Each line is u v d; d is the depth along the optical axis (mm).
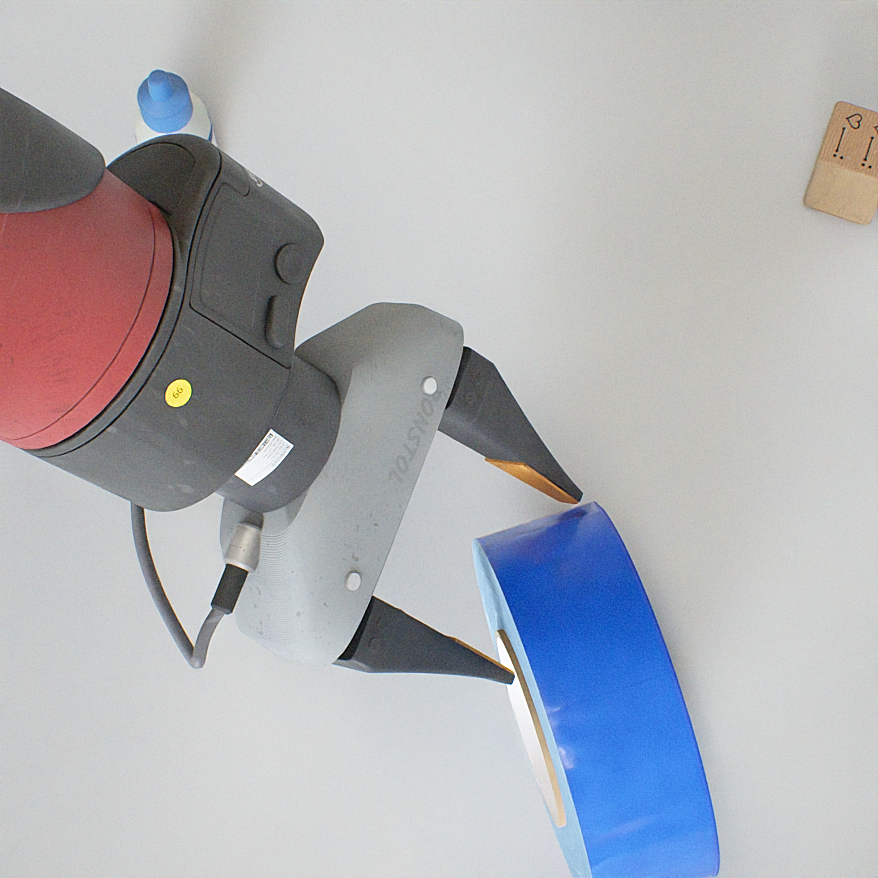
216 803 881
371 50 980
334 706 892
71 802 882
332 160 964
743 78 973
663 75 974
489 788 882
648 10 984
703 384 931
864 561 907
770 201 955
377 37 981
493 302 943
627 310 941
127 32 984
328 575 719
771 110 968
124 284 637
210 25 984
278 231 686
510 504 916
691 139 965
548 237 952
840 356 934
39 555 913
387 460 731
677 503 916
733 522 913
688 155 962
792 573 906
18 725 891
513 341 938
